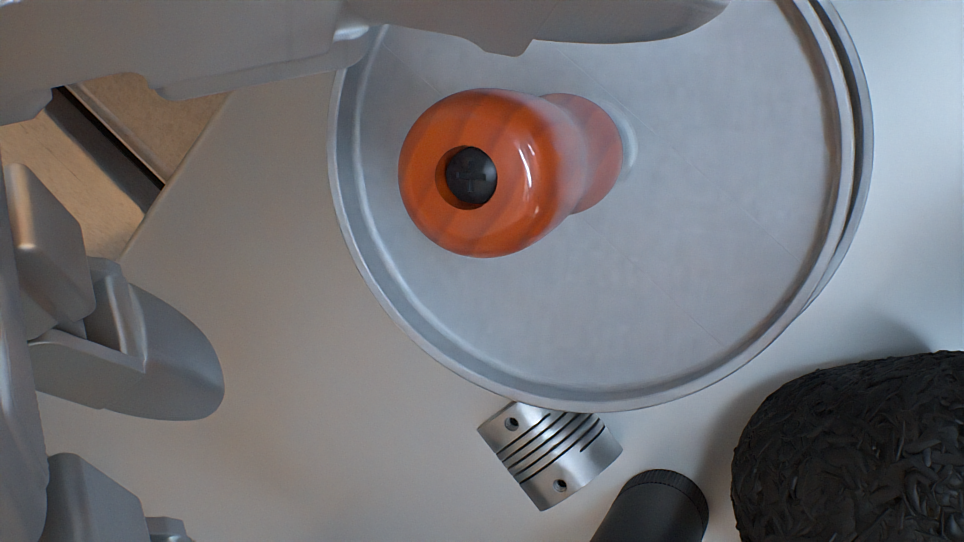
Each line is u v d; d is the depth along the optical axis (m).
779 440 0.280
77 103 1.319
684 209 0.272
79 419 0.405
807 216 0.264
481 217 0.194
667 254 0.274
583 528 0.356
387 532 0.376
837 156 0.259
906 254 0.316
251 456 0.386
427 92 0.284
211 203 0.374
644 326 0.279
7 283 0.130
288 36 0.119
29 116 0.118
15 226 0.178
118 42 0.111
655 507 0.315
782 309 0.266
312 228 0.365
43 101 0.117
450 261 0.290
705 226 0.271
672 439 0.344
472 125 0.192
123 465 0.403
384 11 0.121
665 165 0.271
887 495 0.252
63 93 1.317
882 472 0.253
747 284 0.270
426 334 0.286
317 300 0.369
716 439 0.340
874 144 0.313
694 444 0.342
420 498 0.370
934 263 0.314
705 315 0.274
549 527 0.359
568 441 0.324
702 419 0.340
